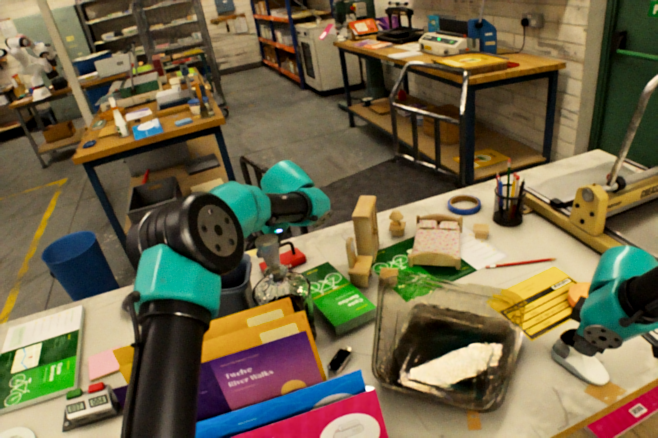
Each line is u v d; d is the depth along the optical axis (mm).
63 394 836
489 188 1325
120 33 6653
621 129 2344
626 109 2262
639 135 2239
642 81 2100
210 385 627
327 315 911
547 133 2584
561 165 1394
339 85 5271
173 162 3405
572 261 981
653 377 682
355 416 610
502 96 3041
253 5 7026
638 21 1992
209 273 477
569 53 2314
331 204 2380
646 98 790
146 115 2539
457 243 1049
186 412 398
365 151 3656
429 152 2962
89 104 6655
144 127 2249
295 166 871
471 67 2177
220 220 518
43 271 2741
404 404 733
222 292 869
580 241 1040
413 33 3410
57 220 3399
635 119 829
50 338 973
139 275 464
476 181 2586
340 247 1166
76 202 3655
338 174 3343
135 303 455
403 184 2465
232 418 604
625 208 1025
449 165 2753
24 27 5729
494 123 3250
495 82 2263
